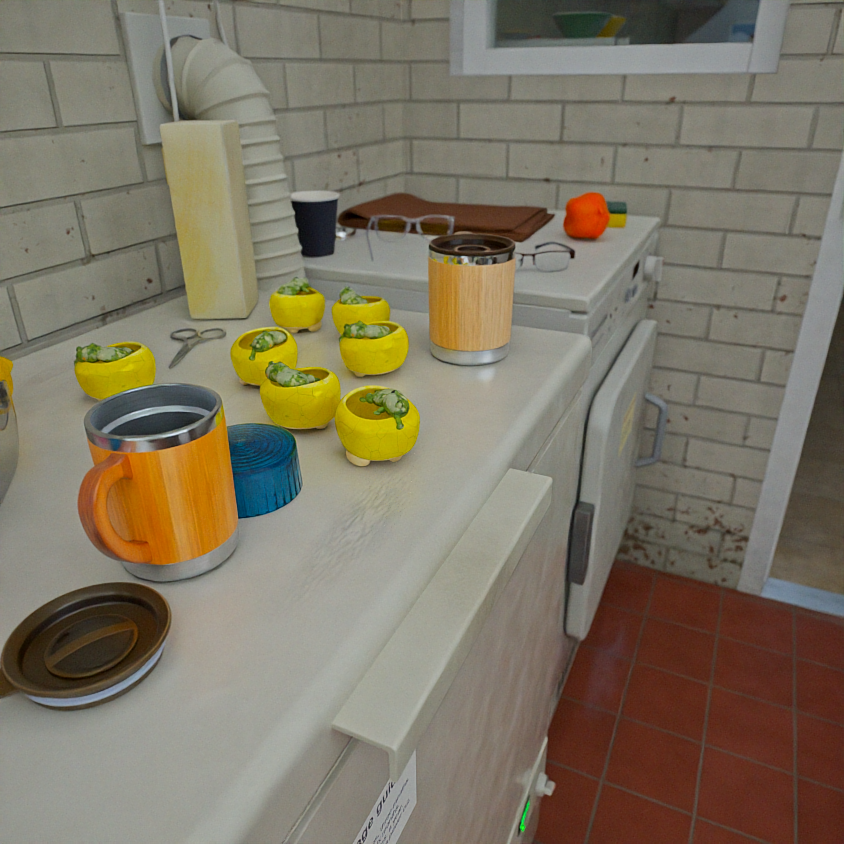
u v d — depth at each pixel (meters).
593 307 0.930
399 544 0.426
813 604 1.609
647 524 1.690
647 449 1.612
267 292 0.918
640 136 1.354
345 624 0.364
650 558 1.725
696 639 1.519
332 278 1.038
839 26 1.161
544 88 1.392
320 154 1.282
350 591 0.387
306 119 1.225
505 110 1.441
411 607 0.399
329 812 0.356
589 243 1.163
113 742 0.301
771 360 1.418
